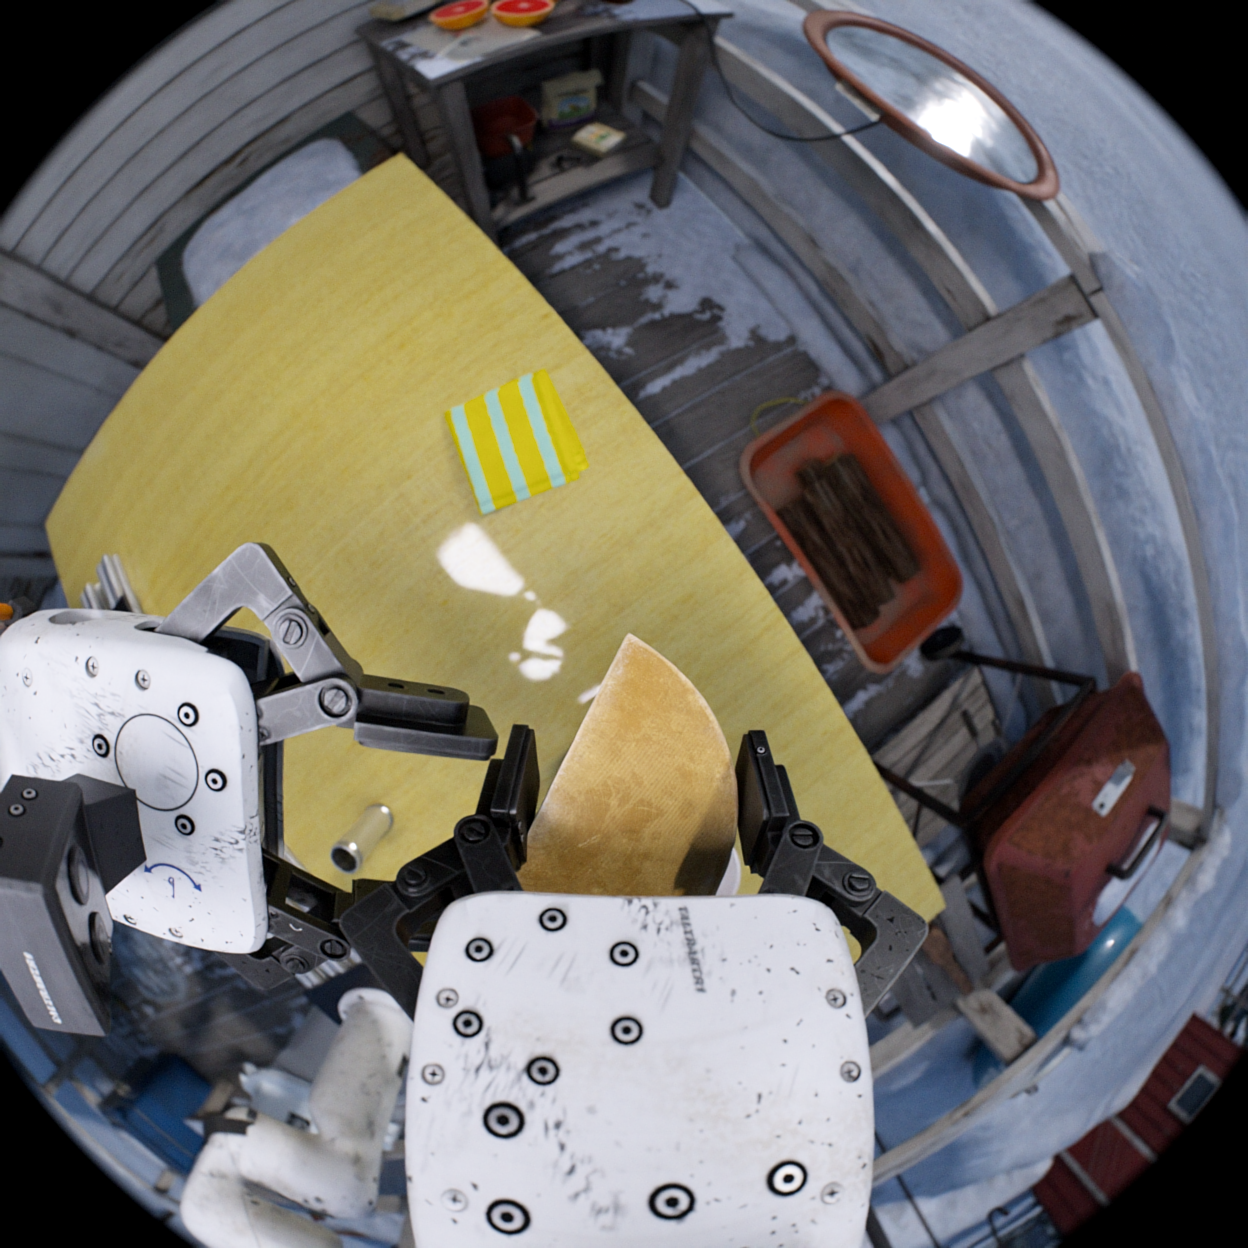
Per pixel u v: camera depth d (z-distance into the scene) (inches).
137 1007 49.65
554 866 6.02
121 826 2.98
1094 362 31.82
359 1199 7.56
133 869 3.08
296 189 21.65
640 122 41.72
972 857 29.88
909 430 48.82
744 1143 2.16
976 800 31.75
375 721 4.74
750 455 45.92
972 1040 38.06
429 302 17.45
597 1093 2.55
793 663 20.06
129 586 16.97
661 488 19.01
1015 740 56.97
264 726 4.22
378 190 16.40
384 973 3.78
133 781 3.25
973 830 29.90
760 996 3.28
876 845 21.31
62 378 23.42
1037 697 46.96
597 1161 2.06
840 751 20.62
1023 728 54.95
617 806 6.27
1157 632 36.62
